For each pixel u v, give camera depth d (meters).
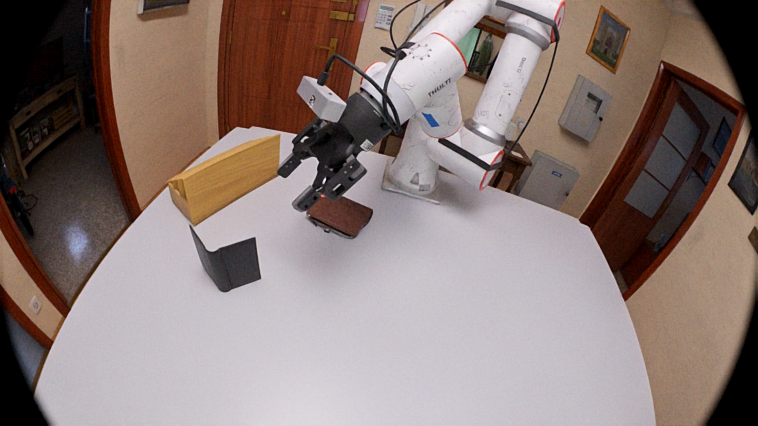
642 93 1.300
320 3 1.403
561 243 0.786
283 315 0.437
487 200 0.856
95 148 1.944
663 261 1.088
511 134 1.717
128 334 0.309
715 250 0.646
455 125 0.458
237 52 1.650
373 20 1.463
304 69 1.723
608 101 1.379
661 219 1.951
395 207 0.719
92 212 1.394
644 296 1.192
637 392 0.388
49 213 1.170
